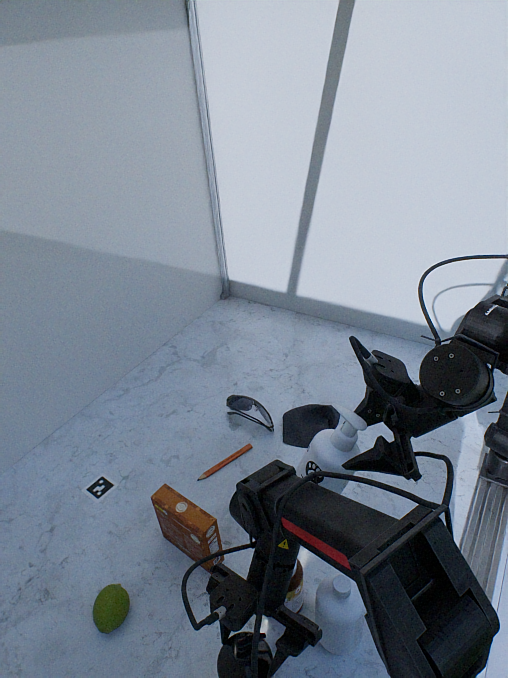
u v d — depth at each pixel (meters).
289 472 0.556
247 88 1.238
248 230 1.487
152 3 1.098
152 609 0.798
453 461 1.008
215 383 1.284
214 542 0.810
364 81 1.077
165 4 1.131
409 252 1.238
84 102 1.012
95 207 1.107
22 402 1.071
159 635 0.764
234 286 1.653
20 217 0.954
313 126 1.197
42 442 1.146
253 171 1.362
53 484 1.036
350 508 0.441
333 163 1.221
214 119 1.340
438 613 0.362
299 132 1.225
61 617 0.799
